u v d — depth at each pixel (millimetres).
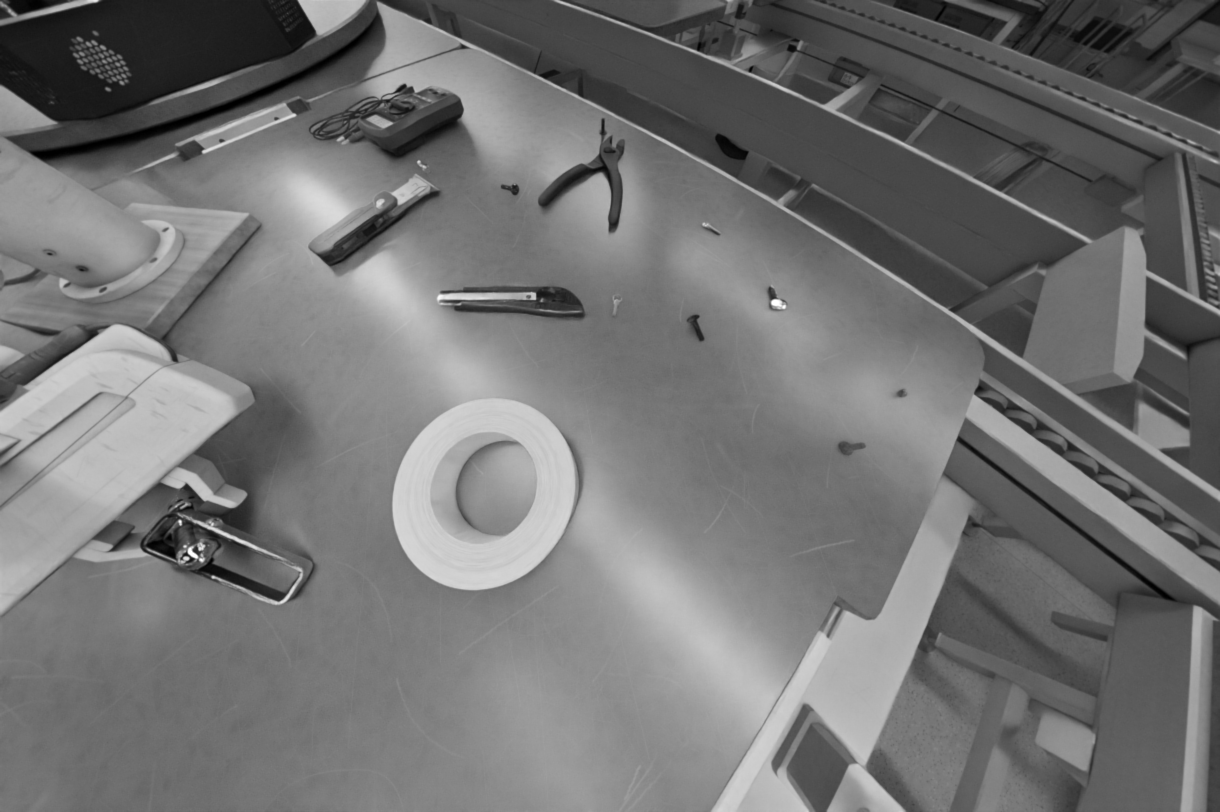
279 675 174
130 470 158
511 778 160
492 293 297
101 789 146
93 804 143
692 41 2206
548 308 289
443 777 158
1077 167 1991
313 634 184
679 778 162
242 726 162
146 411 158
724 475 238
